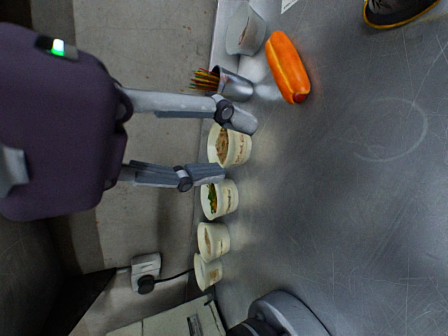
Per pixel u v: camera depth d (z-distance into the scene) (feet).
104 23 0.854
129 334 1.290
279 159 0.893
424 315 0.375
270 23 0.918
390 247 0.448
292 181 0.809
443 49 0.347
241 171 1.256
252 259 1.115
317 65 0.663
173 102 0.199
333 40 0.594
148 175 0.261
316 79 0.672
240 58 1.242
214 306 1.632
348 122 0.562
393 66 0.437
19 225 0.816
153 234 1.518
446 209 0.351
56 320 0.988
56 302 1.083
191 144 1.380
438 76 0.358
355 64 0.530
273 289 0.915
